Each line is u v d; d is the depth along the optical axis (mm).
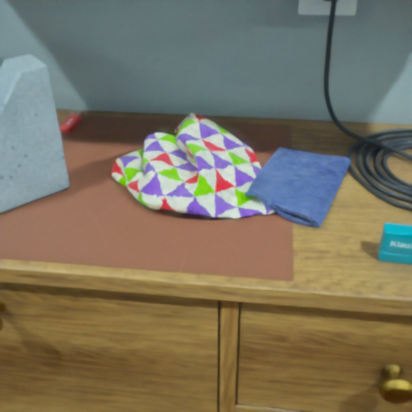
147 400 628
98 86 782
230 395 601
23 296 551
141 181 581
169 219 575
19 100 539
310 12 663
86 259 525
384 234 499
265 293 493
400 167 655
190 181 581
